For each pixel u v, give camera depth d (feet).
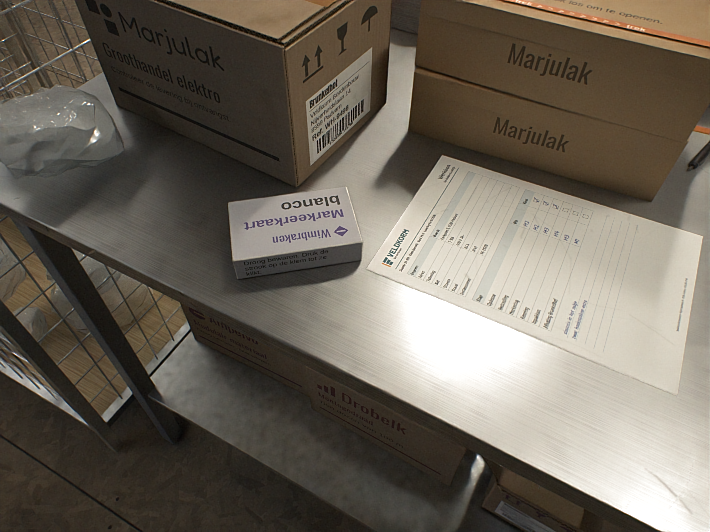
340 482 3.287
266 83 1.768
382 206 1.997
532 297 1.724
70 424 4.374
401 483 3.284
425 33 1.980
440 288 1.748
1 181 2.084
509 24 1.796
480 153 2.196
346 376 1.556
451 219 1.951
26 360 3.488
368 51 2.084
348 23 1.880
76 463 4.173
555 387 1.523
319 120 1.989
